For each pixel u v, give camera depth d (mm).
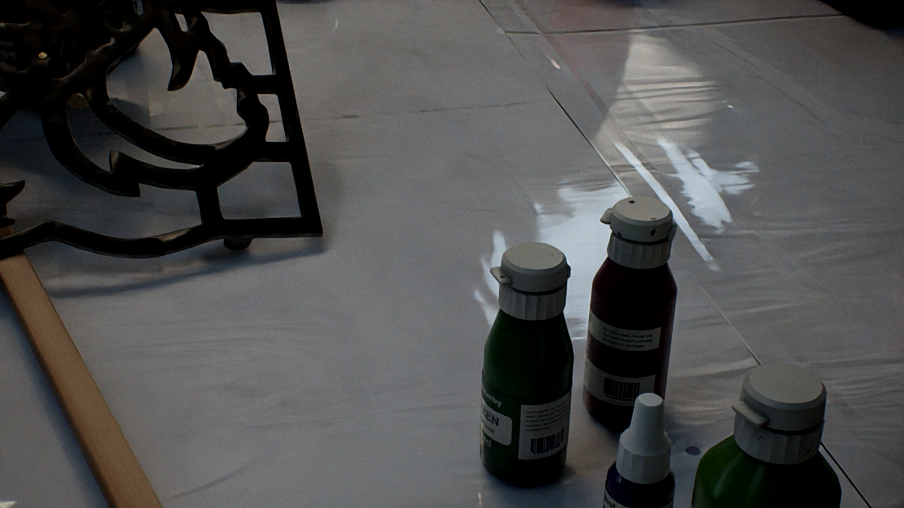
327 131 846
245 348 630
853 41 1014
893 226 754
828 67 966
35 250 705
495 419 533
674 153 831
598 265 707
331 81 918
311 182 729
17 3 747
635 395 571
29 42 733
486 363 528
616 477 485
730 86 929
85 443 533
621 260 548
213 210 702
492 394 529
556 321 517
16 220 733
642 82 931
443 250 717
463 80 926
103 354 622
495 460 543
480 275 695
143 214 743
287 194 769
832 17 1060
